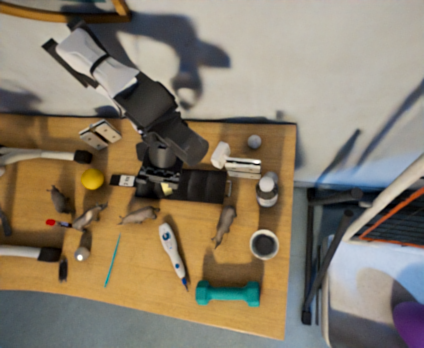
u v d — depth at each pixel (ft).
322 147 3.223
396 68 1.857
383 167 3.526
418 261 3.384
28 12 1.841
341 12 1.515
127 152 2.984
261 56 1.931
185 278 2.341
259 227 2.416
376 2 1.463
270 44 1.810
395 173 3.664
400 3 1.475
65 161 3.109
